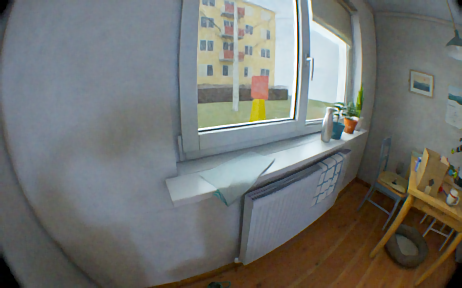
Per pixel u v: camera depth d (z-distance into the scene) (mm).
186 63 544
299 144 883
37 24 138
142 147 476
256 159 701
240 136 757
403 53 1027
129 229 515
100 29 297
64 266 280
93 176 404
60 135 312
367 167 1767
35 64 193
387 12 973
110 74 363
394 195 962
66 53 259
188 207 629
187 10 473
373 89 1480
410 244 630
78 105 331
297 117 931
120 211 481
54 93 271
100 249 453
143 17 353
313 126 1076
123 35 344
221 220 748
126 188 477
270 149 814
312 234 1202
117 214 476
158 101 463
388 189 1037
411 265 421
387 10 944
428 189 453
